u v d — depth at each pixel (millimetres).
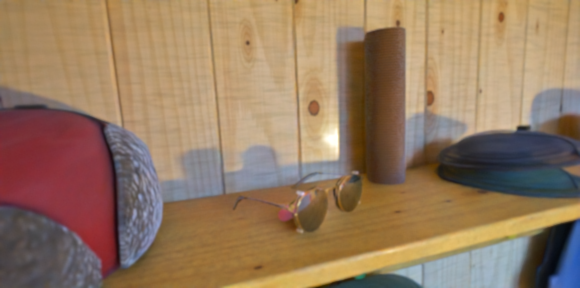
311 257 270
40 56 379
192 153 452
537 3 637
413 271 621
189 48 433
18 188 205
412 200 400
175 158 446
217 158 465
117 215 266
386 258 278
